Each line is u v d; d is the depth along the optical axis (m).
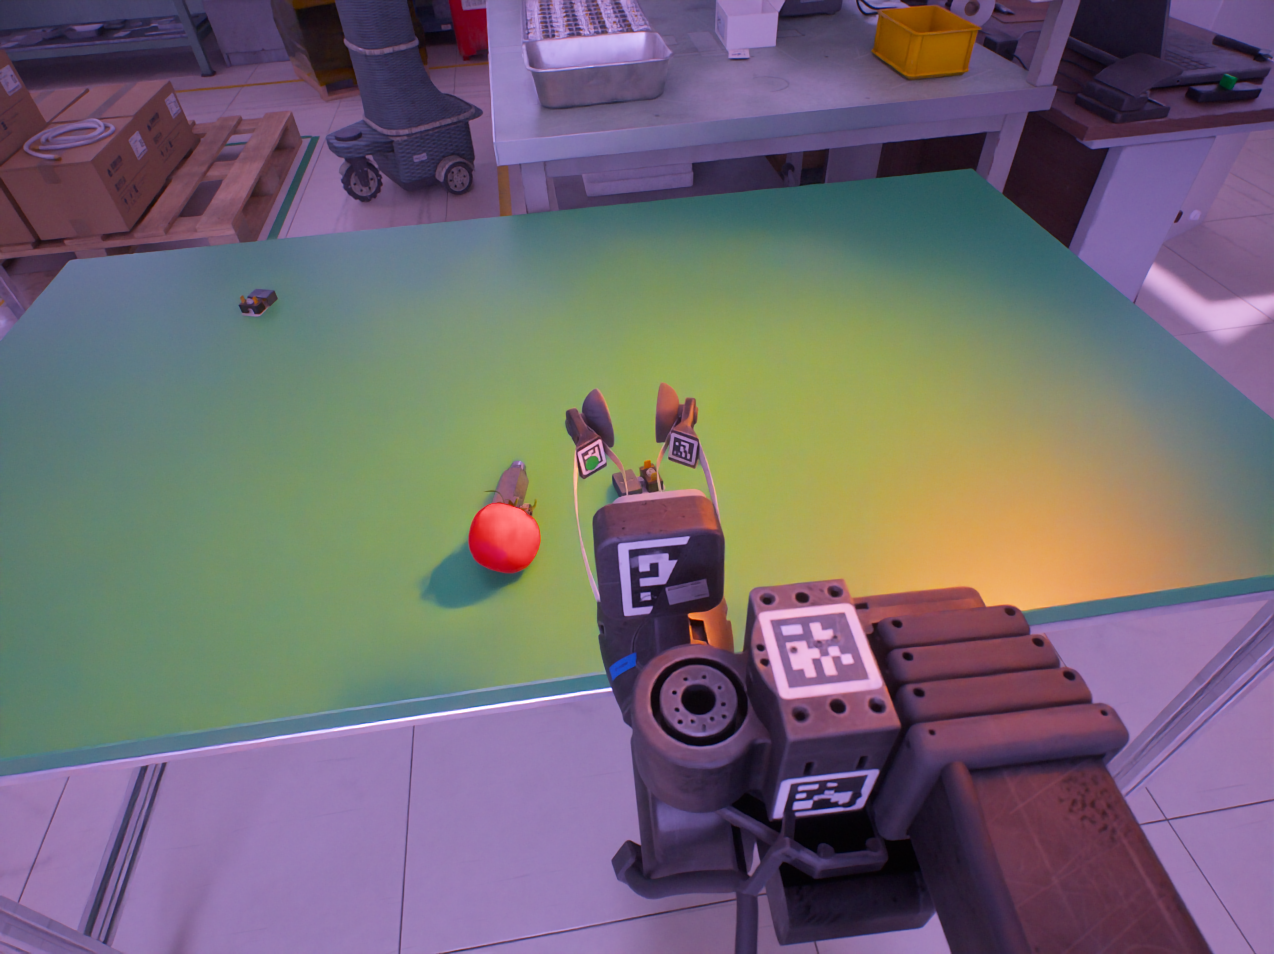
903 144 2.002
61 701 0.552
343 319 0.922
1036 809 0.190
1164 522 0.630
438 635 0.579
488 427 0.759
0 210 2.408
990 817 0.189
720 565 0.299
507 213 2.812
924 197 1.098
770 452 0.714
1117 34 1.383
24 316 0.961
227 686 0.555
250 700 0.545
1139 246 1.460
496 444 0.740
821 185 1.144
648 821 0.284
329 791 1.240
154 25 4.359
